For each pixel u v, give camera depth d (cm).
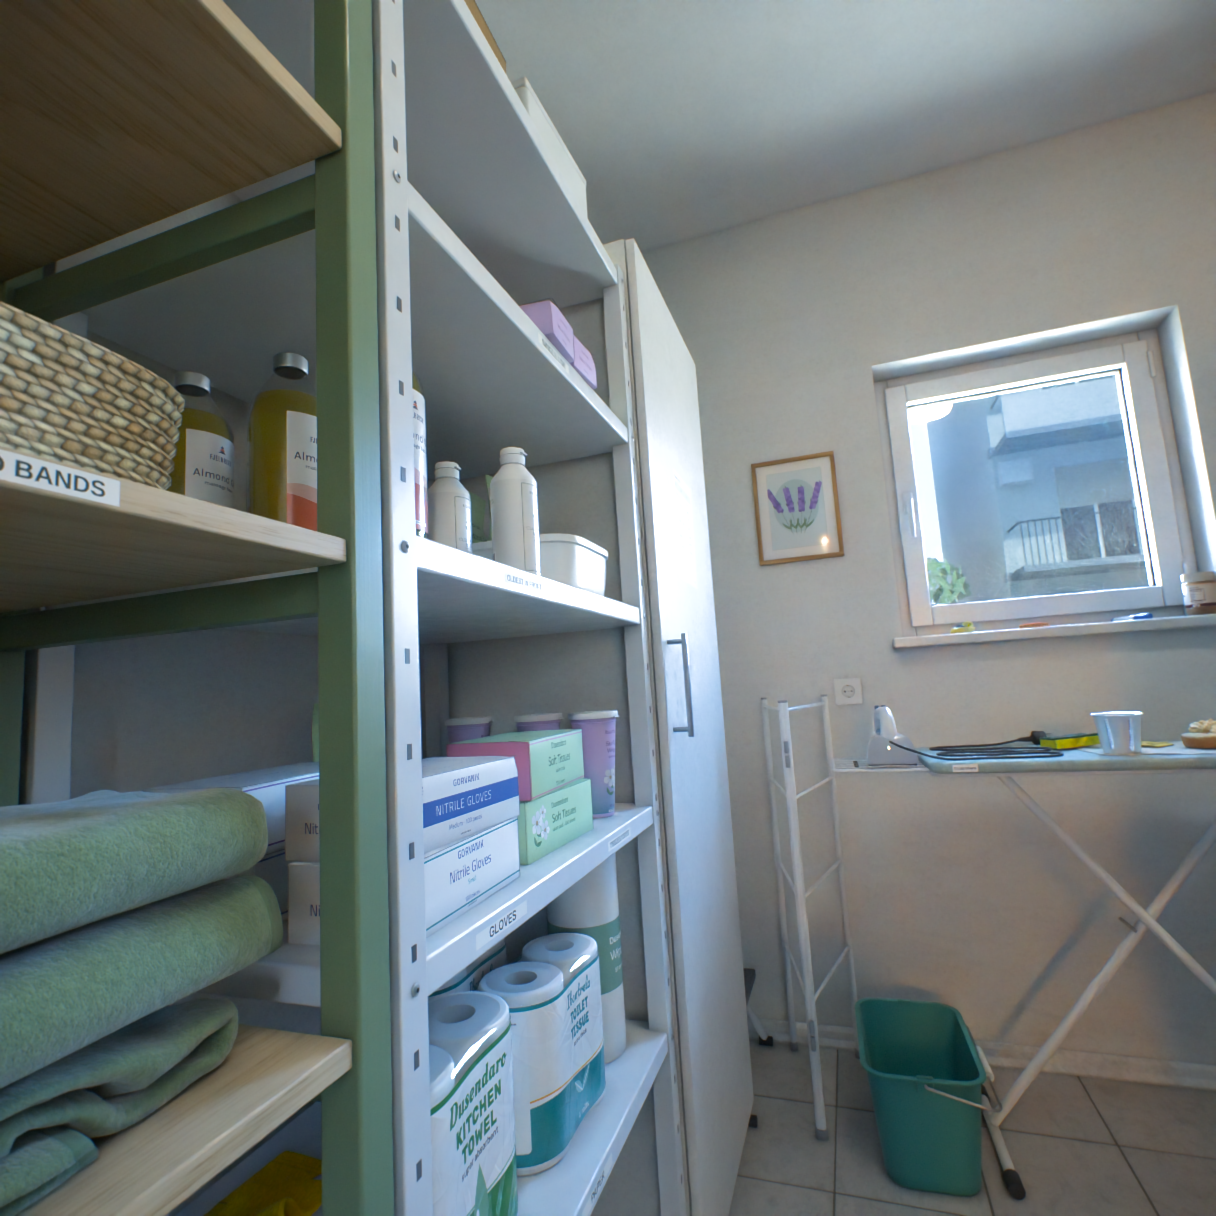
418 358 86.5
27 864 30.5
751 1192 142.1
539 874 74.5
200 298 71.3
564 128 187.6
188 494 69.5
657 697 119.4
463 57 78.8
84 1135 34.4
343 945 45.5
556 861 79.8
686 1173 109.9
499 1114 67.3
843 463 212.4
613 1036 101.8
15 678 63.5
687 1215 109.2
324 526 49.5
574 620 104.3
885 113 189.1
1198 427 182.3
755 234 229.4
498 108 85.9
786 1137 158.5
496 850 69.5
